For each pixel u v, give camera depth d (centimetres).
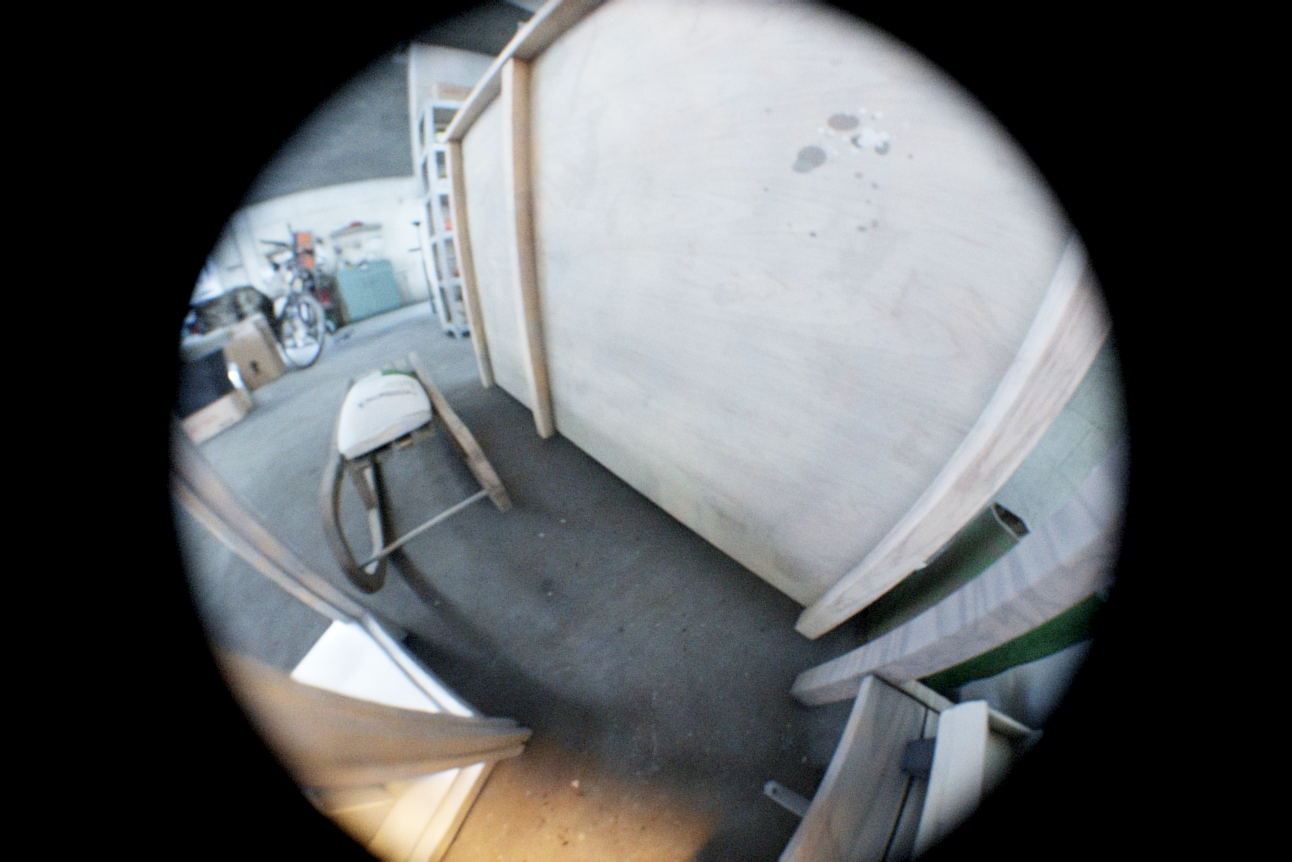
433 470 70.9
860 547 33.6
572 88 25.9
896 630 21.6
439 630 39.1
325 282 246.0
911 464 24.9
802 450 34.7
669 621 46.2
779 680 37.4
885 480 27.9
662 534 61.3
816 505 36.5
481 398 104.6
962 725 10.2
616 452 67.4
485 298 84.2
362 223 237.2
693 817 21.7
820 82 12.1
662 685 37.4
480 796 20.7
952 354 17.8
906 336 20.4
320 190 170.1
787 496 39.5
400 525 55.0
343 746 5.7
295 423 85.4
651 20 14.2
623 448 64.5
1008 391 13.6
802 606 48.1
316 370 144.1
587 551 56.6
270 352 126.9
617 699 35.3
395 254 312.3
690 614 47.4
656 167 27.8
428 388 61.3
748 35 11.8
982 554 20.9
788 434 35.2
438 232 124.5
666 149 25.5
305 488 57.4
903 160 12.5
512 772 24.5
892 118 10.7
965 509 18.6
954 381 18.5
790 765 26.4
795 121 15.9
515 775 24.2
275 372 135.5
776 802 22.4
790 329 28.8
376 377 49.1
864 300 21.8
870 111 11.5
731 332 34.2
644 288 39.9
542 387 76.0
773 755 28.0
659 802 23.5
